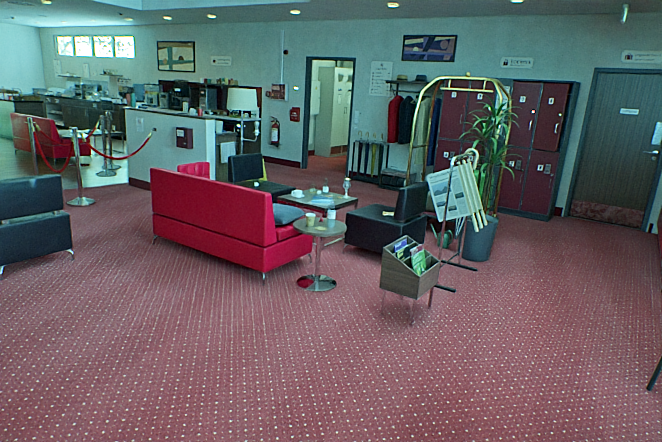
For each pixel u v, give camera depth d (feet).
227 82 31.620
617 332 11.116
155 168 14.091
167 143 20.362
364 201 22.426
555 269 15.018
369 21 25.457
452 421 7.718
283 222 12.716
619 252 17.190
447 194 12.303
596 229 20.141
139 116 21.080
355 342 9.925
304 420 7.517
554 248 17.158
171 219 14.121
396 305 11.763
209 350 9.282
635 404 8.471
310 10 23.869
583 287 13.699
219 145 19.899
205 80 32.602
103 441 6.821
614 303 12.733
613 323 11.561
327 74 34.221
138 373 8.424
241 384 8.306
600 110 20.544
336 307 11.445
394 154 26.232
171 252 14.316
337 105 34.997
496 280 13.795
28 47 43.919
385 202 22.502
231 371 8.658
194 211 13.400
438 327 10.794
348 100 36.145
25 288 11.371
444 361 9.436
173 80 35.265
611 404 8.426
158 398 7.806
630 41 19.217
